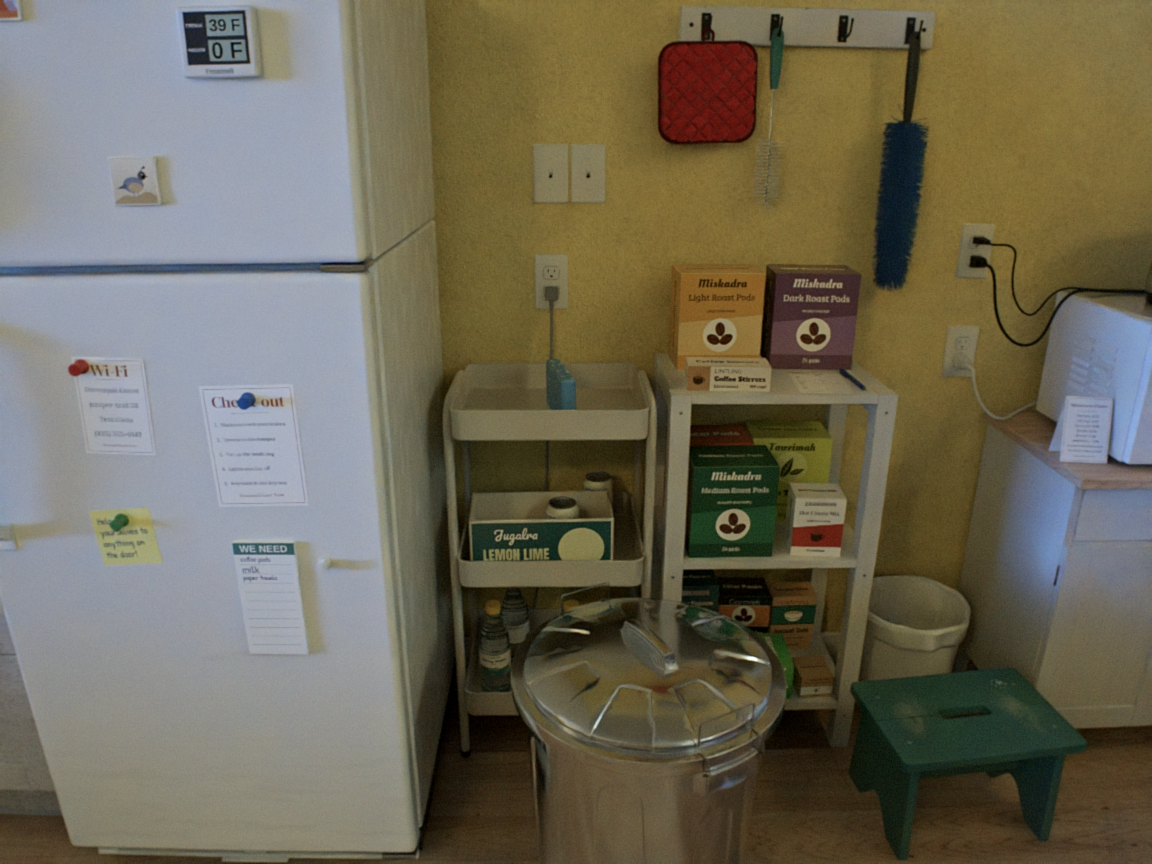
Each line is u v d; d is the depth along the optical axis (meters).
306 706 1.320
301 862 1.518
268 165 1.044
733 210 1.739
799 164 1.710
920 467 1.941
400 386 1.324
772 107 1.630
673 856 1.208
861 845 1.558
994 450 1.857
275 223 1.069
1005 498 1.809
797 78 1.654
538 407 1.691
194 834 1.408
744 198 1.732
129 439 1.164
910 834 1.509
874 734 1.611
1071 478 1.545
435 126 1.675
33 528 1.209
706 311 1.656
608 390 1.801
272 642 1.270
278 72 1.008
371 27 1.110
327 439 1.169
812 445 1.754
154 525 1.210
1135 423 1.515
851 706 1.778
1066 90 1.665
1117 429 1.566
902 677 1.673
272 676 1.300
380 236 1.177
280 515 1.207
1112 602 1.627
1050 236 1.765
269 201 1.059
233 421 1.157
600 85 1.654
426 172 1.573
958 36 1.629
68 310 1.101
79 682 1.301
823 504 1.636
